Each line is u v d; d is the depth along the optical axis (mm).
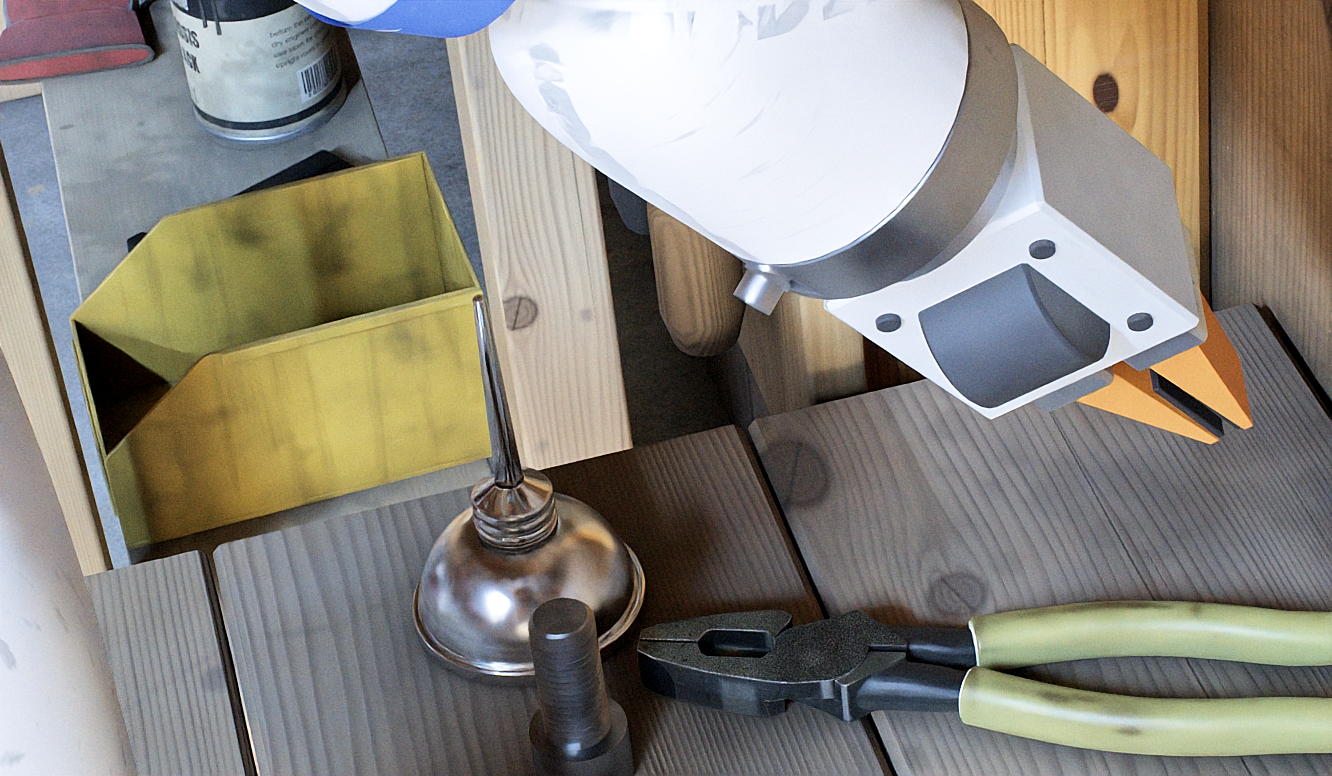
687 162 710
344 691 1087
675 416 2551
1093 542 1102
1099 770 1021
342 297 2148
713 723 1056
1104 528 1107
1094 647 1051
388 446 2037
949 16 740
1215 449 1131
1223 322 1184
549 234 1780
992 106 745
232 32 2307
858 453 1151
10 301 1730
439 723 1071
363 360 1996
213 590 1137
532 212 1769
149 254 2094
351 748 1066
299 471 2030
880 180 729
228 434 2002
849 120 716
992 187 764
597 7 696
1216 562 1088
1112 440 1141
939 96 731
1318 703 1009
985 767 1028
